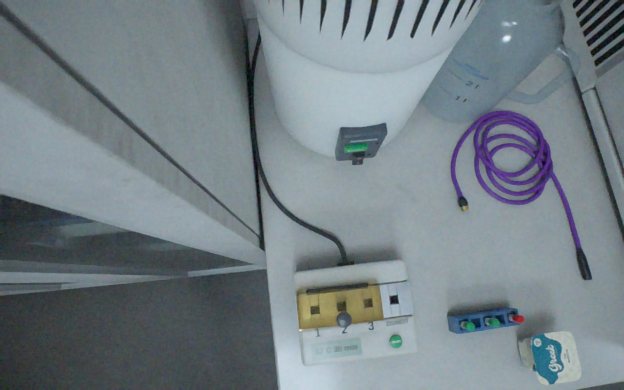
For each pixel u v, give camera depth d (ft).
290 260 1.669
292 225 1.708
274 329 1.598
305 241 1.690
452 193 1.743
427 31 0.869
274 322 1.604
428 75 1.167
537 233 1.695
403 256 1.672
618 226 1.701
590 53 1.717
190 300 4.462
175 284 4.509
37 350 4.309
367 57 0.940
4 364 4.267
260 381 4.236
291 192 1.746
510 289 1.633
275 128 1.826
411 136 1.814
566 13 1.832
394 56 0.939
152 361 4.287
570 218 1.693
